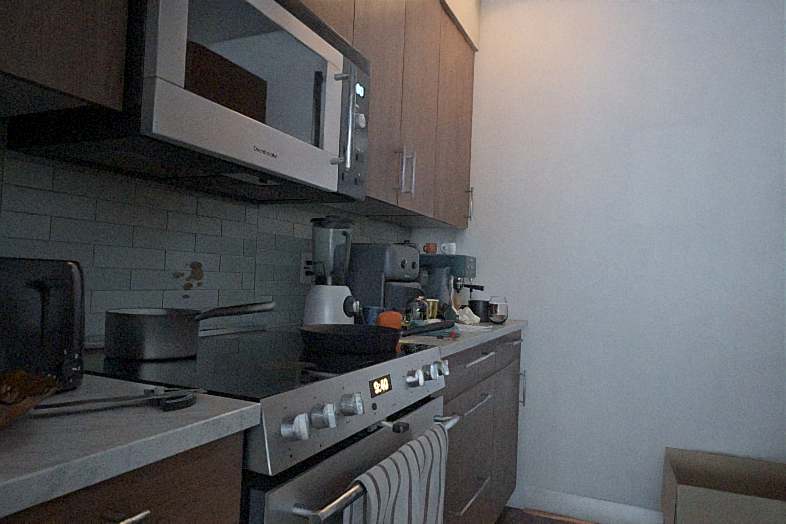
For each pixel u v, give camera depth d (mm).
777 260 2220
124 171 1223
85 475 514
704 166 2344
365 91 1550
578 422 2510
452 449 1658
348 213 2271
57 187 1131
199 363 1028
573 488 2507
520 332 2614
